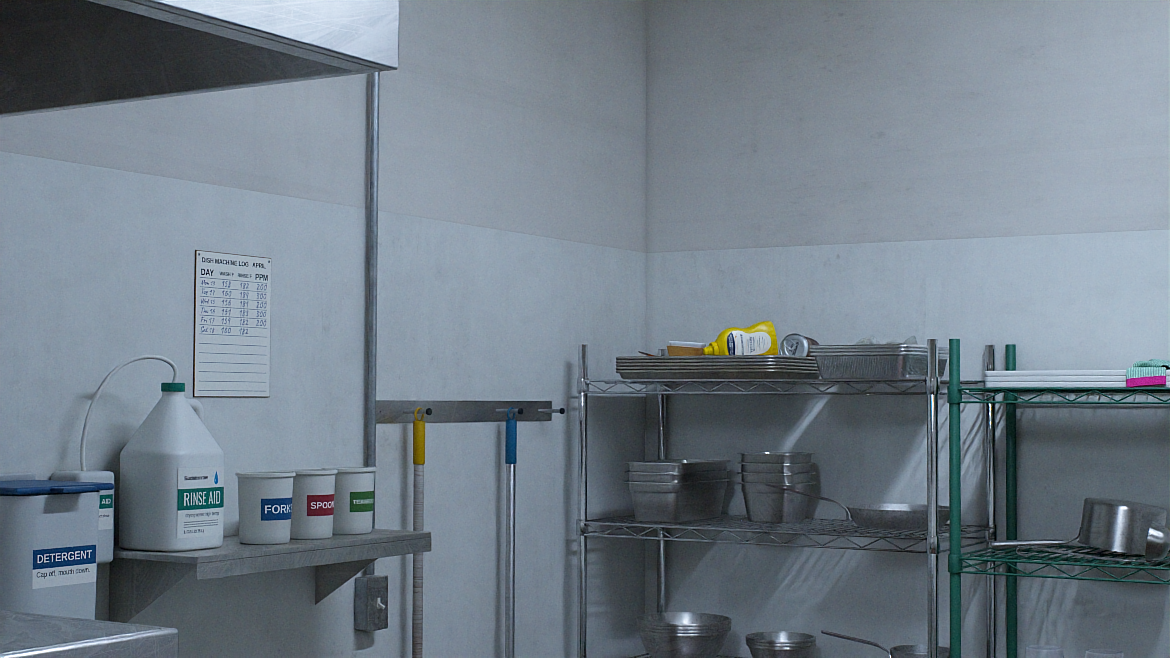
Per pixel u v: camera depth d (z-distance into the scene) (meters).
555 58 4.380
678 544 4.684
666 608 4.695
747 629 4.567
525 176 4.248
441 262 3.929
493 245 4.115
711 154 4.681
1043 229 4.200
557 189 4.378
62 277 2.959
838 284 4.470
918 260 4.360
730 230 4.642
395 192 3.789
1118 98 4.117
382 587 3.654
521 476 4.204
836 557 4.444
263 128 3.417
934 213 4.346
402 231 3.804
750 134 4.622
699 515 4.390
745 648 4.568
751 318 4.596
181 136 3.218
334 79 3.612
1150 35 4.083
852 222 4.460
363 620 3.619
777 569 4.529
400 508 3.780
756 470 4.308
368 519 3.368
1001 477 4.227
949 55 4.341
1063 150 4.182
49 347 2.931
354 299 3.653
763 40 4.613
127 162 3.099
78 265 2.990
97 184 3.031
